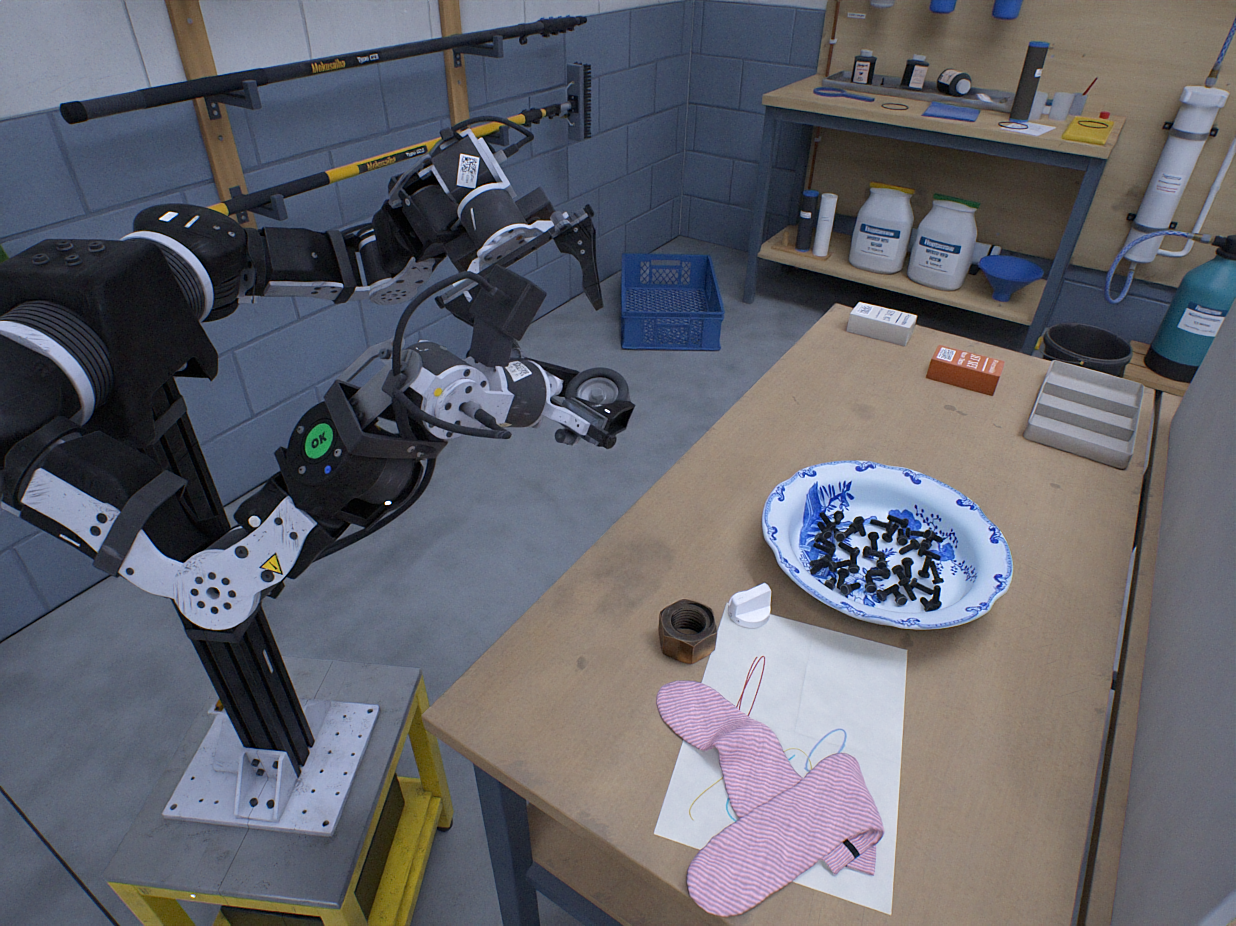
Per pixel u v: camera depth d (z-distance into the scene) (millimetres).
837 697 803
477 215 733
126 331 630
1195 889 498
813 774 717
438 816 1384
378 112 2231
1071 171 2929
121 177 1708
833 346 1434
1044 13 2732
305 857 975
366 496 561
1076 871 657
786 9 3237
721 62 3507
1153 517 1046
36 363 560
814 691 809
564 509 2262
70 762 1575
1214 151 2650
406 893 1256
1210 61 2537
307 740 1087
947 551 969
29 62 1489
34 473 525
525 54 2658
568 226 730
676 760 742
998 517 1042
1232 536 713
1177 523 940
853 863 658
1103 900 637
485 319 560
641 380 2868
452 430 498
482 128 2394
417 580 2020
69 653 1803
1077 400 1276
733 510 1047
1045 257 3132
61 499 530
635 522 1024
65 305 603
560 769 733
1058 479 1113
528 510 2256
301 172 2088
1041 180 3003
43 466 529
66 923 1323
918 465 1136
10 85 1476
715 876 645
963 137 2611
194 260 731
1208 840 509
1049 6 2713
